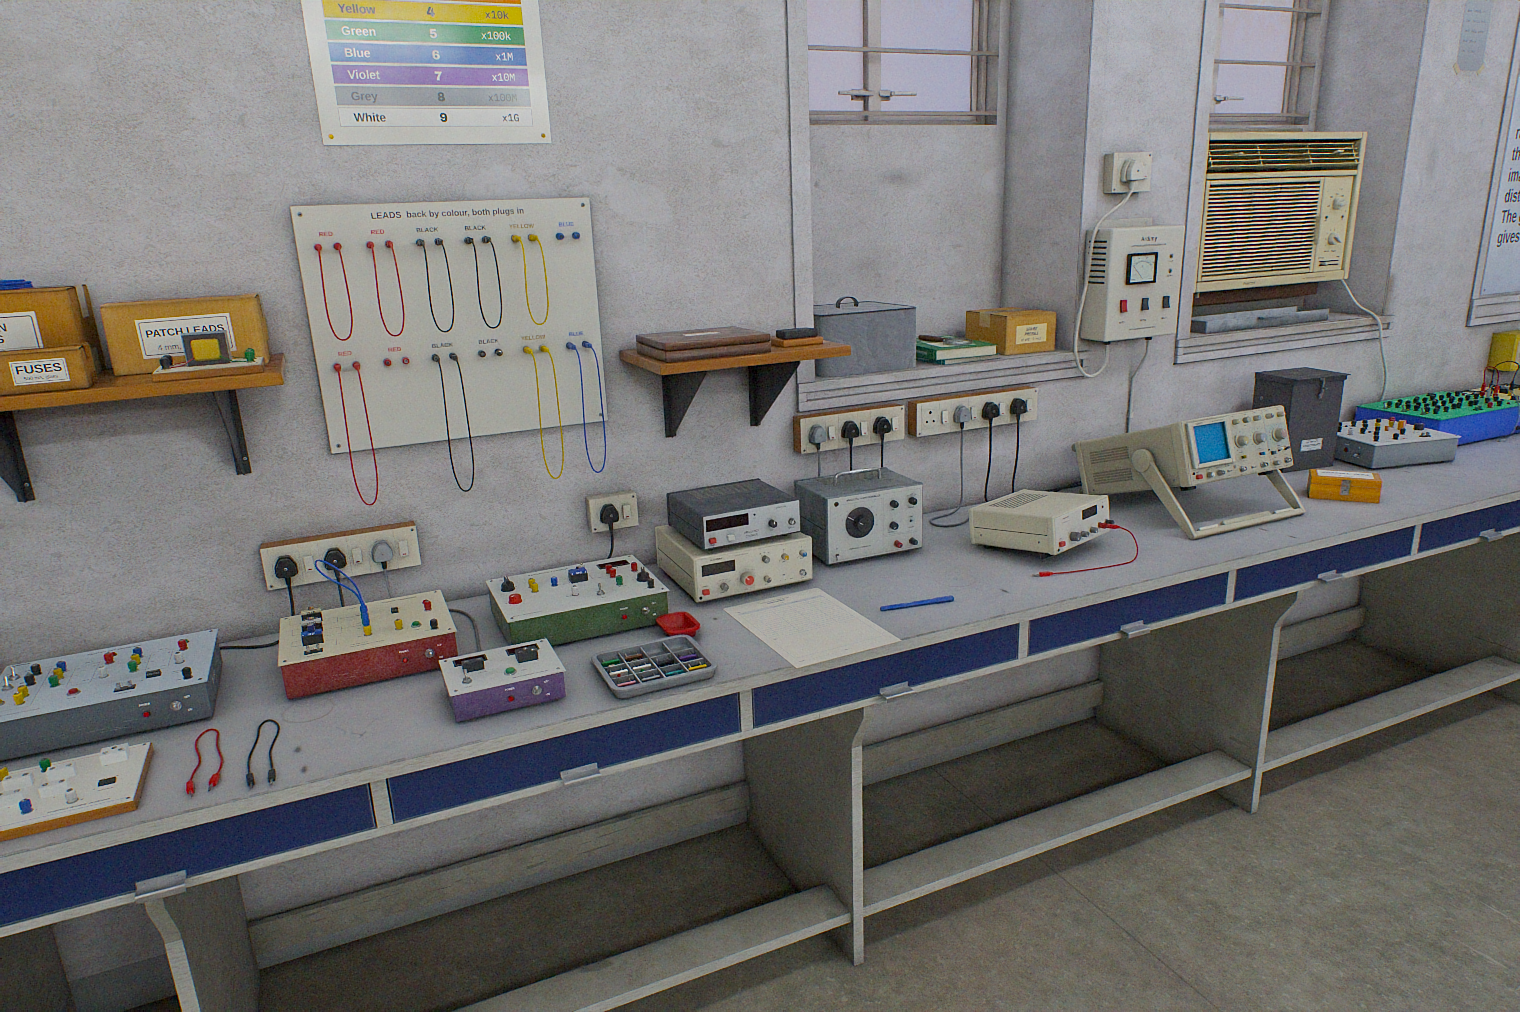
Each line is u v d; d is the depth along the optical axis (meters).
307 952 2.039
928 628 1.744
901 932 2.036
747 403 2.145
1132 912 2.066
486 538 1.978
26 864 1.216
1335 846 2.249
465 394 1.873
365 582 1.900
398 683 1.615
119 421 1.663
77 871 1.260
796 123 2.024
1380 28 2.825
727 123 1.971
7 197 1.526
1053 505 2.070
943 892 2.150
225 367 1.481
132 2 1.530
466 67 1.747
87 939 1.851
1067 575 1.966
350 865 2.031
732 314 2.078
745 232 2.045
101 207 1.579
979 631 1.777
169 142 1.595
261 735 1.464
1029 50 2.464
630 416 2.040
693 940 1.869
